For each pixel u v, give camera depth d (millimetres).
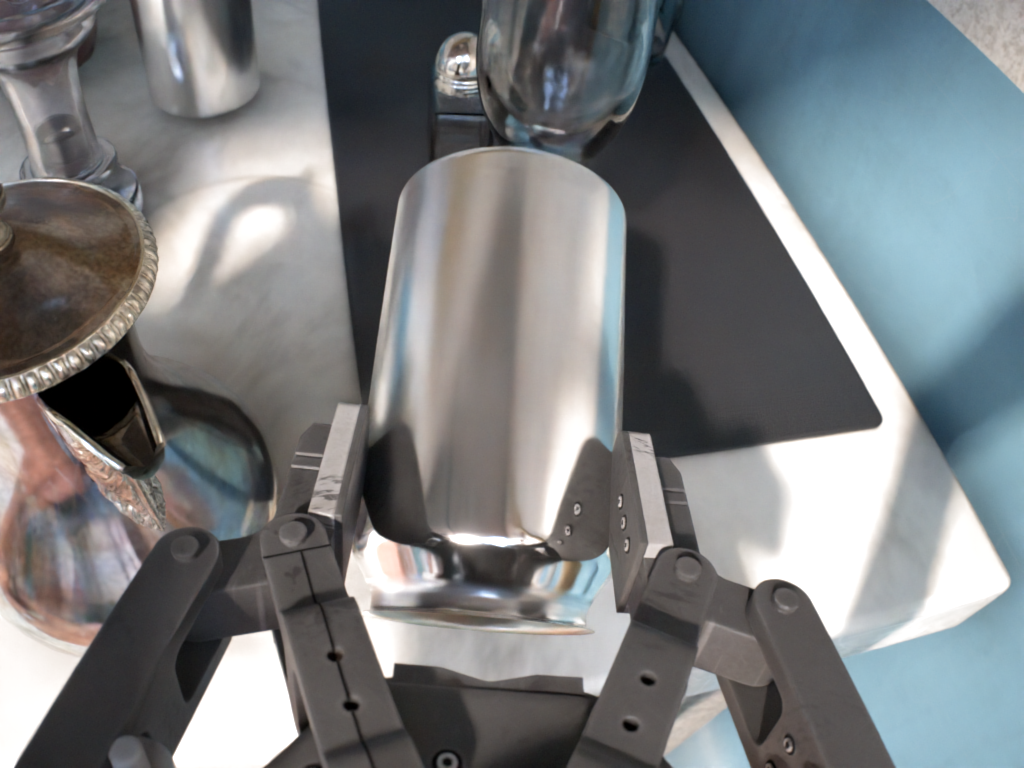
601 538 178
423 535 167
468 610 166
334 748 105
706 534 316
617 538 173
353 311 364
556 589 172
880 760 118
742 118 520
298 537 140
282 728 253
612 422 191
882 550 319
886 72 377
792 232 439
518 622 213
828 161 436
